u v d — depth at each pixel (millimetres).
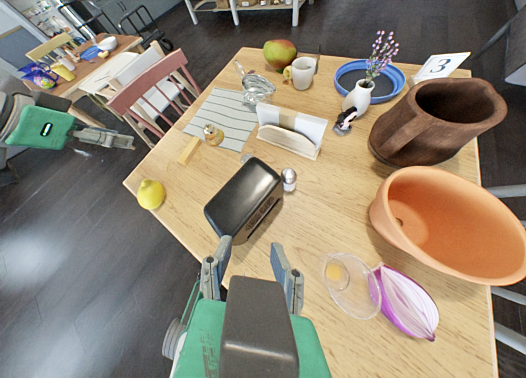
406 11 1852
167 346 564
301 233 345
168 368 758
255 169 293
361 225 329
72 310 978
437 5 1782
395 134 272
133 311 907
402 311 228
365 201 350
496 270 191
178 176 495
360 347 248
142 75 711
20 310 1045
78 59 1303
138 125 1339
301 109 528
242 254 348
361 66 558
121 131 1841
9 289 1137
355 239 319
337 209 353
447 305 251
